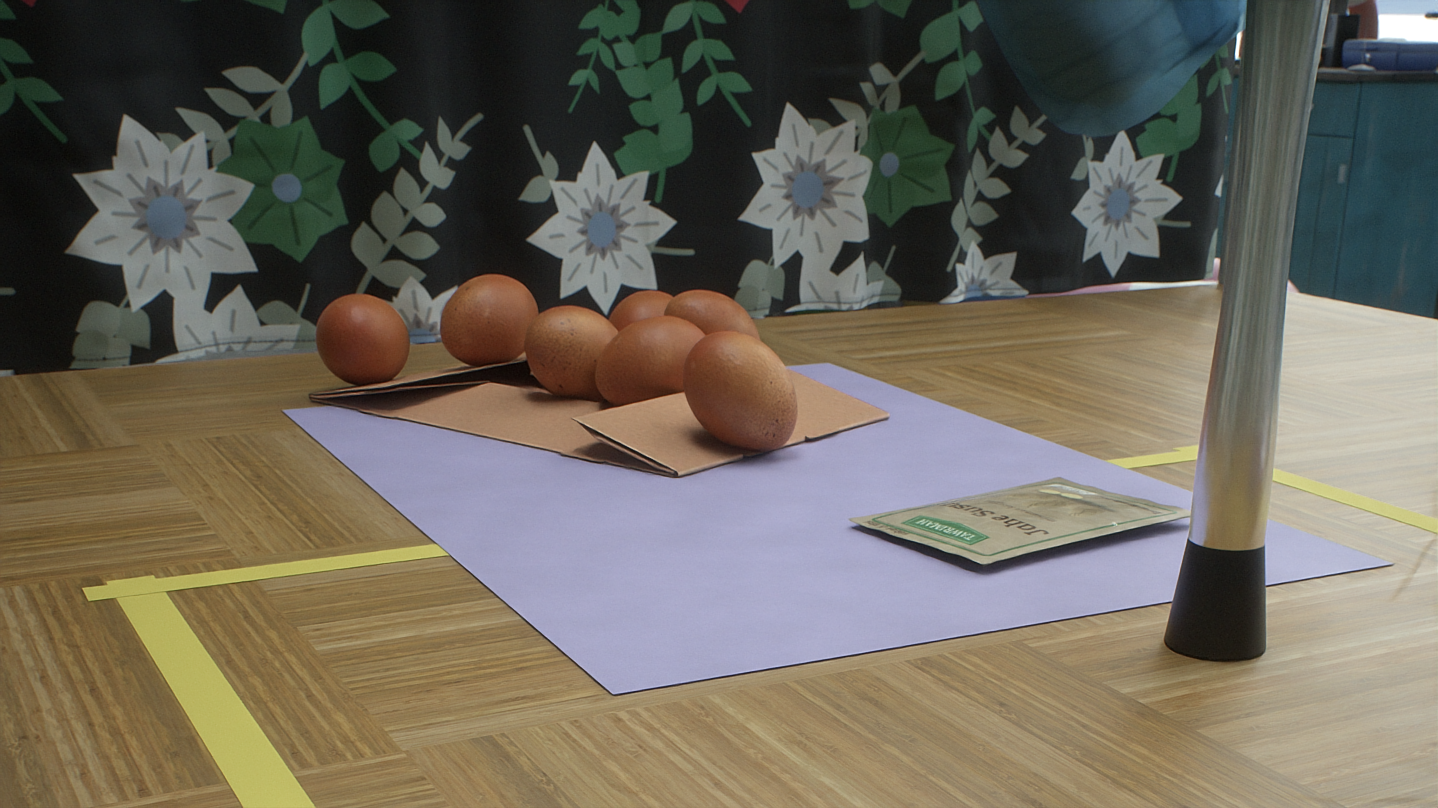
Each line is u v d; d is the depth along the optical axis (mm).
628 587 586
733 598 576
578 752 457
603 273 1065
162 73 905
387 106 958
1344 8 6198
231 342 978
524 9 977
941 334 1052
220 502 683
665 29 1026
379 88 955
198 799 428
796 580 595
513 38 981
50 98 876
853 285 1129
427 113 966
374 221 984
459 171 1005
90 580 589
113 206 907
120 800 427
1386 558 628
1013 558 621
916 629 549
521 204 1017
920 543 625
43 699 488
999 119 1149
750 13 1035
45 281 910
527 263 1031
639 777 443
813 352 993
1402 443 796
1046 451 772
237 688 498
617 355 795
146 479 714
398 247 988
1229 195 1234
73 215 899
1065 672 516
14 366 923
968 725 477
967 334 1053
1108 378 931
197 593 577
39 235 901
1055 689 503
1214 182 1252
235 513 668
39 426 801
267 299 974
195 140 931
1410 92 5148
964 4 1096
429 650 529
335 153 969
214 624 549
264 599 572
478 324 856
